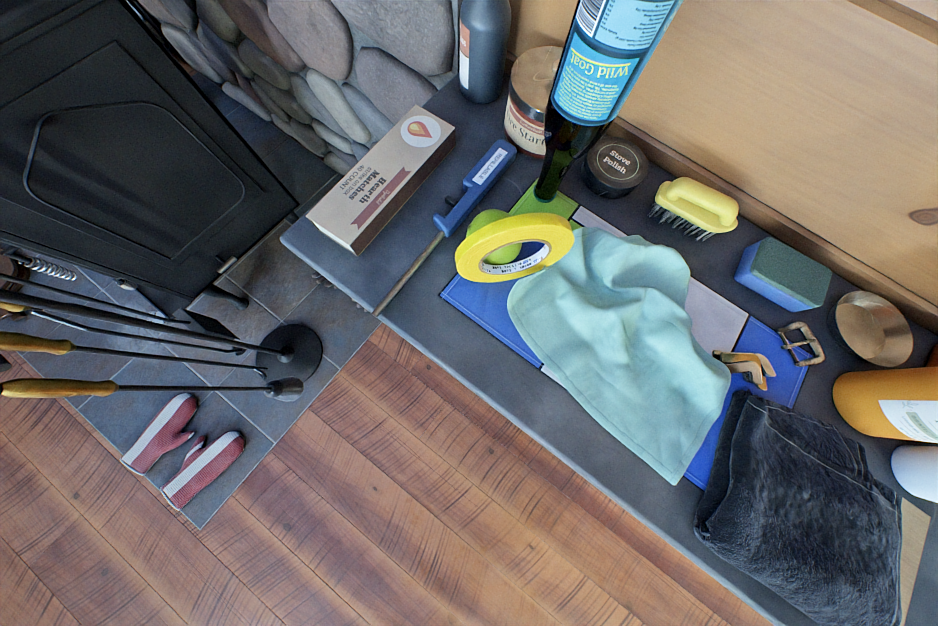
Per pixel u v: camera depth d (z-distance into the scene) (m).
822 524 0.295
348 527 0.907
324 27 0.584
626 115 0.427
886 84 0.271
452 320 0.364
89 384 0.387
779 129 0.339
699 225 0.389
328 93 0.777
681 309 0.349
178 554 0.865
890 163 0.307
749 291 0.399
